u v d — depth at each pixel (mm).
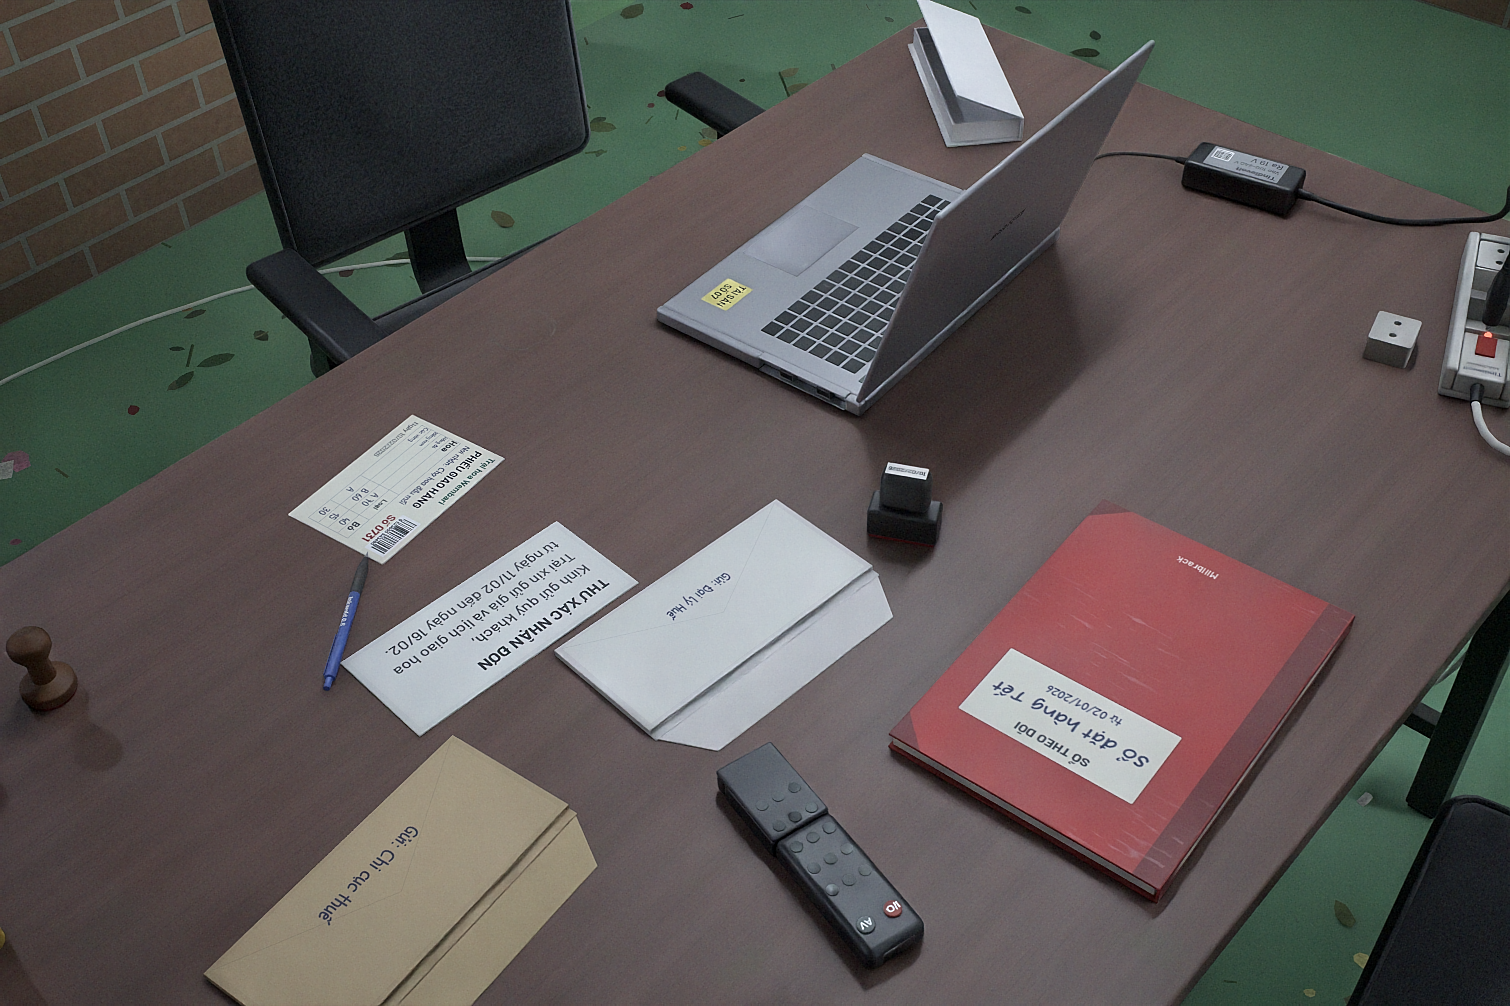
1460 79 3246
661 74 3351
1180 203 1635
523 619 1255
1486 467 1348
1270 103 3201
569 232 1630
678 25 3499
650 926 1061
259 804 1139
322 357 1747
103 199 2835
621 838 1110
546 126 2050
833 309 1499
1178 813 1093
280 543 1325
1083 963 1033
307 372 2686
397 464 1387
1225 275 1547
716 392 1445
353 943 1052
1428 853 1434
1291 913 1910
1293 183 1602
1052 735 1142
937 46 1754
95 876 1101
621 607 1256
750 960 1041
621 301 1545
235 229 2991
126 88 2771
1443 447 1367
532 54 1990
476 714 1191
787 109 1787
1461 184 2981
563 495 1356
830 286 1523
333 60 1815
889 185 1643
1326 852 1969
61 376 2697
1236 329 1488
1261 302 1516
